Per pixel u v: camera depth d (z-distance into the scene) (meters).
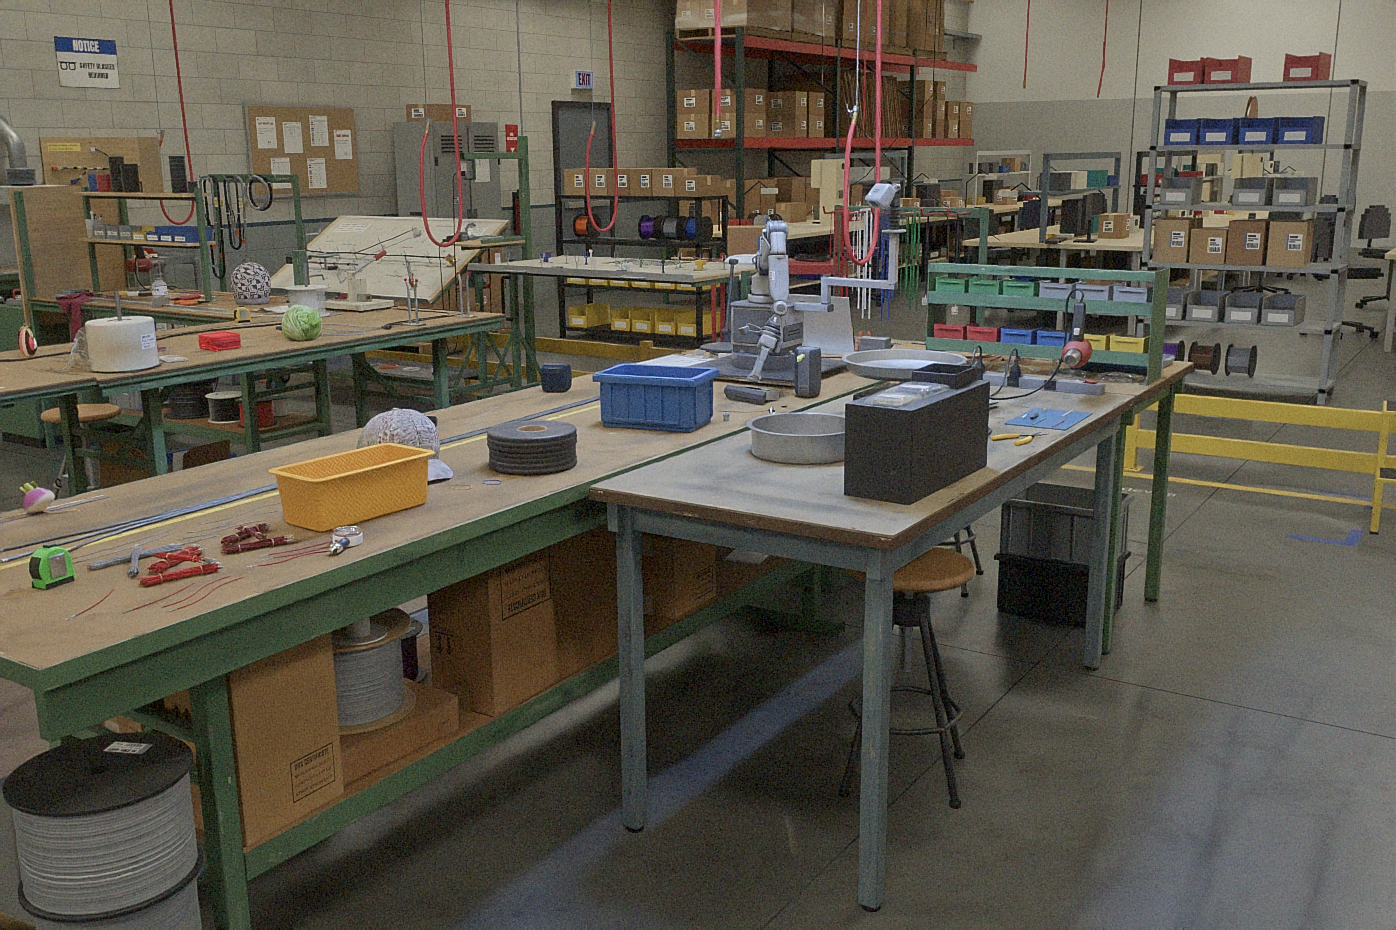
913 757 3.590
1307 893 2.920
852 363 3.429
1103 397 3.988
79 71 9.813
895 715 3.856
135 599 2.263
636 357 8.341
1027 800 3.348
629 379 3.552
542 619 3.268
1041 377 4.342
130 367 4.678
